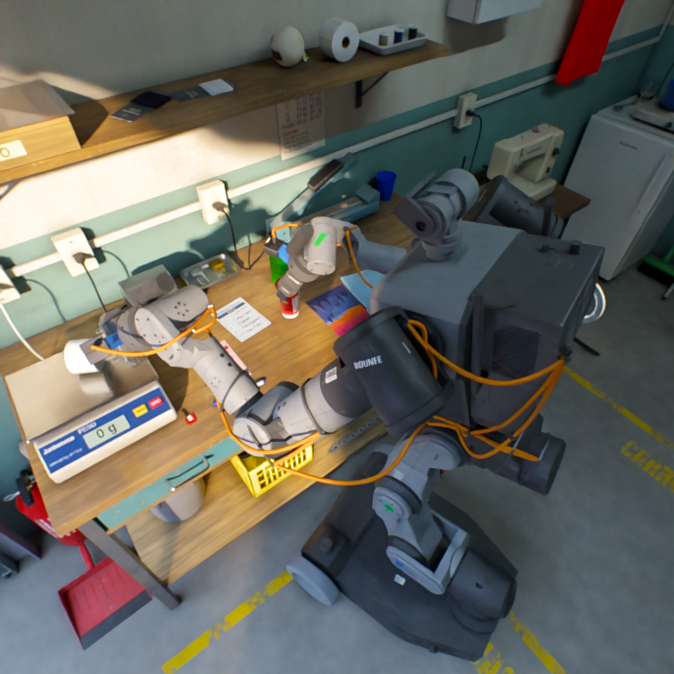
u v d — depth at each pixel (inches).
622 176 94.03
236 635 61.60
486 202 32.06
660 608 63.66
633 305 103.76
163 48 42.17
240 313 53.18
